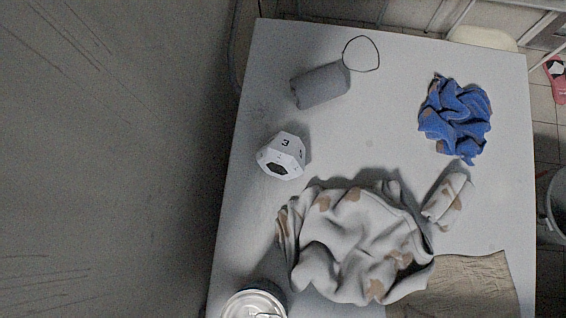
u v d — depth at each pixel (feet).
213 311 1.672
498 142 1.816
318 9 5.095
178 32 1.586
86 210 1.029
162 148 1.598
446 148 1.716
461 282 1.648
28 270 0.784
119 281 1.285
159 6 1.342
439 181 1.780
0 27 0.628
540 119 4.700
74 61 0.881
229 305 1.338
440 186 1.672
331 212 1.605
